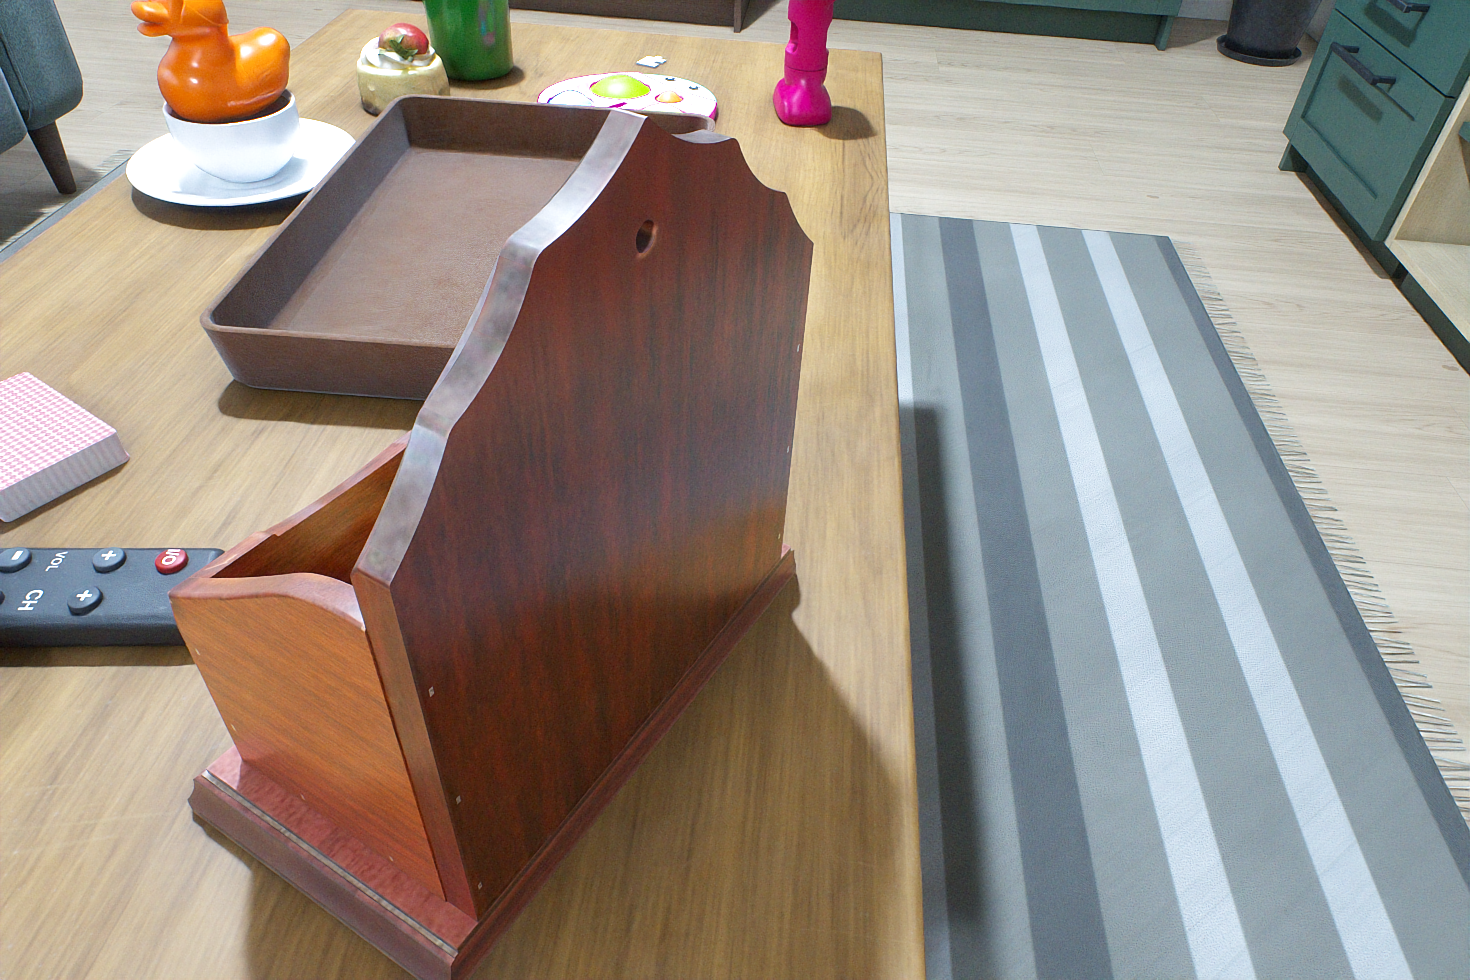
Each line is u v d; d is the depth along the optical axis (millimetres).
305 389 568
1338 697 1017
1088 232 1794
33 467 487
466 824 292
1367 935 828
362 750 288
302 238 650
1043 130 2172
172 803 376
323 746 305
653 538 330
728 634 432
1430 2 1577
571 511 277
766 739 411
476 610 254
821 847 376
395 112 794
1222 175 2035
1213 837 889
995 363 1454
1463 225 1623
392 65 865
